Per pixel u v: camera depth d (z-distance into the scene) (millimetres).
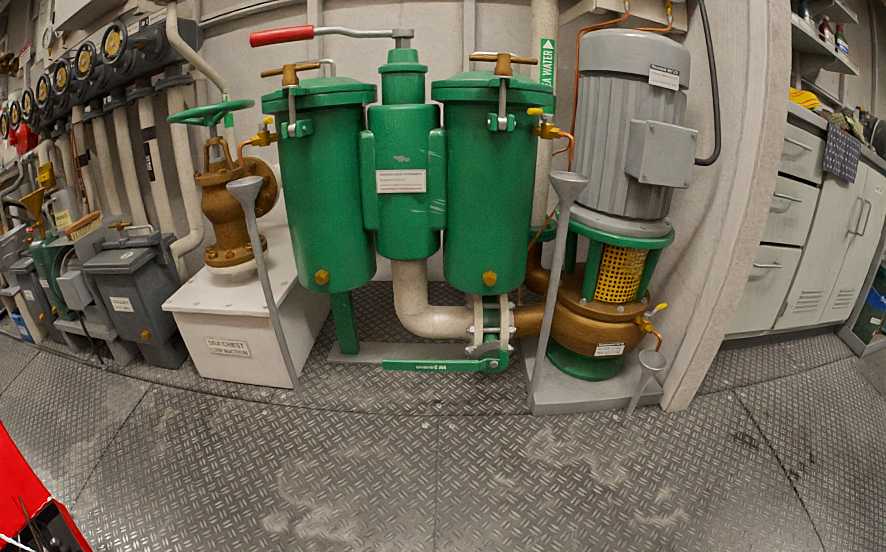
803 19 635
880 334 918
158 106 1115
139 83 799
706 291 693
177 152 937
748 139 509
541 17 726
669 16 592
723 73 544
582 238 1418
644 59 525
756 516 485
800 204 697
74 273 750
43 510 286
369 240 794
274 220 1393
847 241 737
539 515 622
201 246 1449
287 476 690
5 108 654
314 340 1126
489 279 728
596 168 694
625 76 574
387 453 773
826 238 740
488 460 756
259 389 930
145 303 791
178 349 971
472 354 797
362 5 994
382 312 1307
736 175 565
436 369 793
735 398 834
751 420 745
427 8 1005
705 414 804
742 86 495
